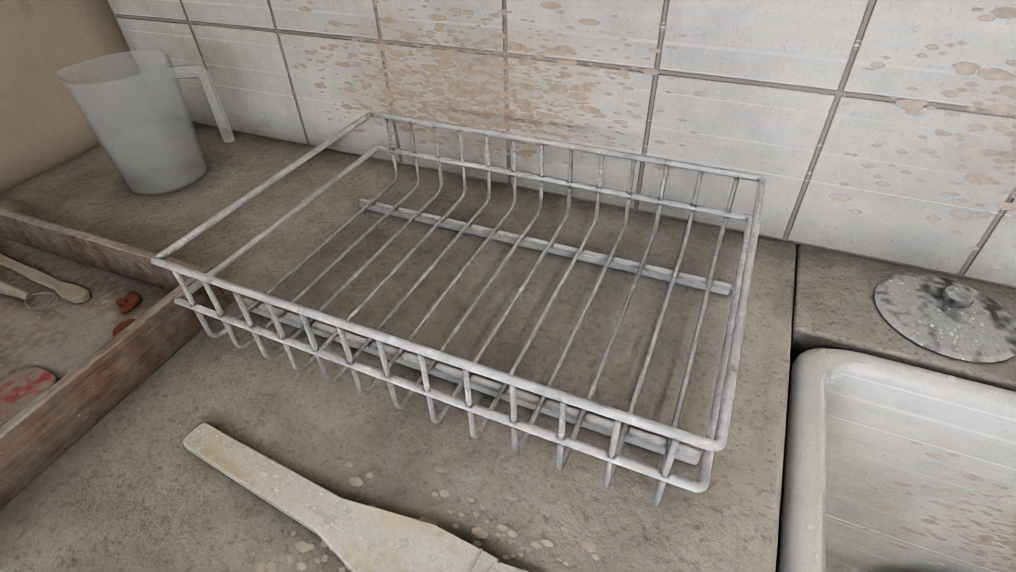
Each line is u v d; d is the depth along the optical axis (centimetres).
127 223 60.2
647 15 45.9
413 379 41.6
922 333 42.6
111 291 50.2
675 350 42.9
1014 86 38.4
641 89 50.0
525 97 55.4
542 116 55.8
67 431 37.4
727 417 27.1
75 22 70.6
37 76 68.2
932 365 41.0
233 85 72.2
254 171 68.5
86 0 71.1
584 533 32.1
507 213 56.3
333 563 31.3
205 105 77.1
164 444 37.8
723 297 47.4
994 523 44.3
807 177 48.7
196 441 37.0
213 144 75.1
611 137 54.0
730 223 54.5
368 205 58.7
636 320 45.6
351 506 32.9
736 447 36.1
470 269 51.6
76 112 73.5
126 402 40.8
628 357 42.5
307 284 50.8
